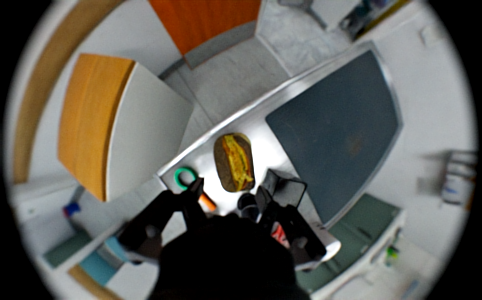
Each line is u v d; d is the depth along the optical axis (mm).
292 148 272
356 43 335
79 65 234
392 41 186
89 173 303
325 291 398
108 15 216
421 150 255
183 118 933
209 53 925
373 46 267
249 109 261
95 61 250
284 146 270
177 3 343
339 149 285
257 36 1013
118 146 366
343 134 282
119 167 397
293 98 260
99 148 300
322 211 304
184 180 266
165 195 78
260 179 280
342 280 394
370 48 267
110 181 351
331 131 277
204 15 510
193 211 66
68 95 243
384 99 289
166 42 637
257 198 133
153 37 526
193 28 568
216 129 253
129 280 622
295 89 264
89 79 257
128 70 288
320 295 393
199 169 266
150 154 640
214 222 67
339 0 578
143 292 630
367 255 412
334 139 280
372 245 444
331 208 307
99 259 491
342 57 263
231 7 535
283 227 90
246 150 219
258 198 130
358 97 276
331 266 541
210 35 717
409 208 371
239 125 263
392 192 517
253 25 821
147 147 588
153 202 66
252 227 68
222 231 60
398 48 181
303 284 541
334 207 308
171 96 635
